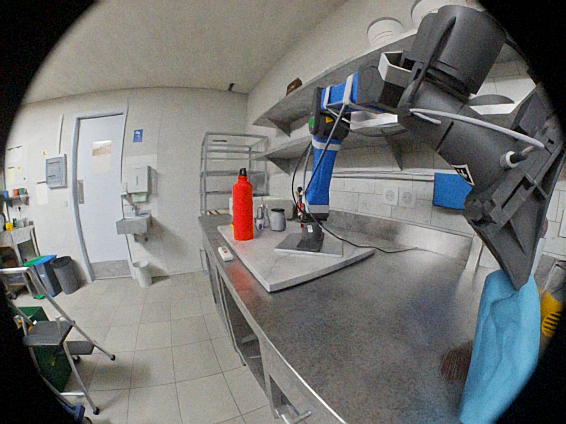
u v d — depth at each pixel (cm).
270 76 147.7
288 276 37.0
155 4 33.4
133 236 155.1
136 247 161.8
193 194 197.4
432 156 48.3
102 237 135.9
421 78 7.2
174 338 94.4
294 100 86.4
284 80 126.8
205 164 130.0
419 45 6.7
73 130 82.1
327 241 59.1
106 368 44.0
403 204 62.8
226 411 48.8
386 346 17.5
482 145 6.0
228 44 97.4
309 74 98.9
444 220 47.4
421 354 14.0
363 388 11.9
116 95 105.9
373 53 36.9
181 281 181.7
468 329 14.2
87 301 90.3
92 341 41.7
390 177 67.4
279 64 130.1
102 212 133.2
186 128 173.9
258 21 73.6
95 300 97.5
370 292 32.6
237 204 59.0
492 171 6.0
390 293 30.9
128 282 150.2
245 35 88.7
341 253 47.7
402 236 62.9
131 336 79.5
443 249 46.4
